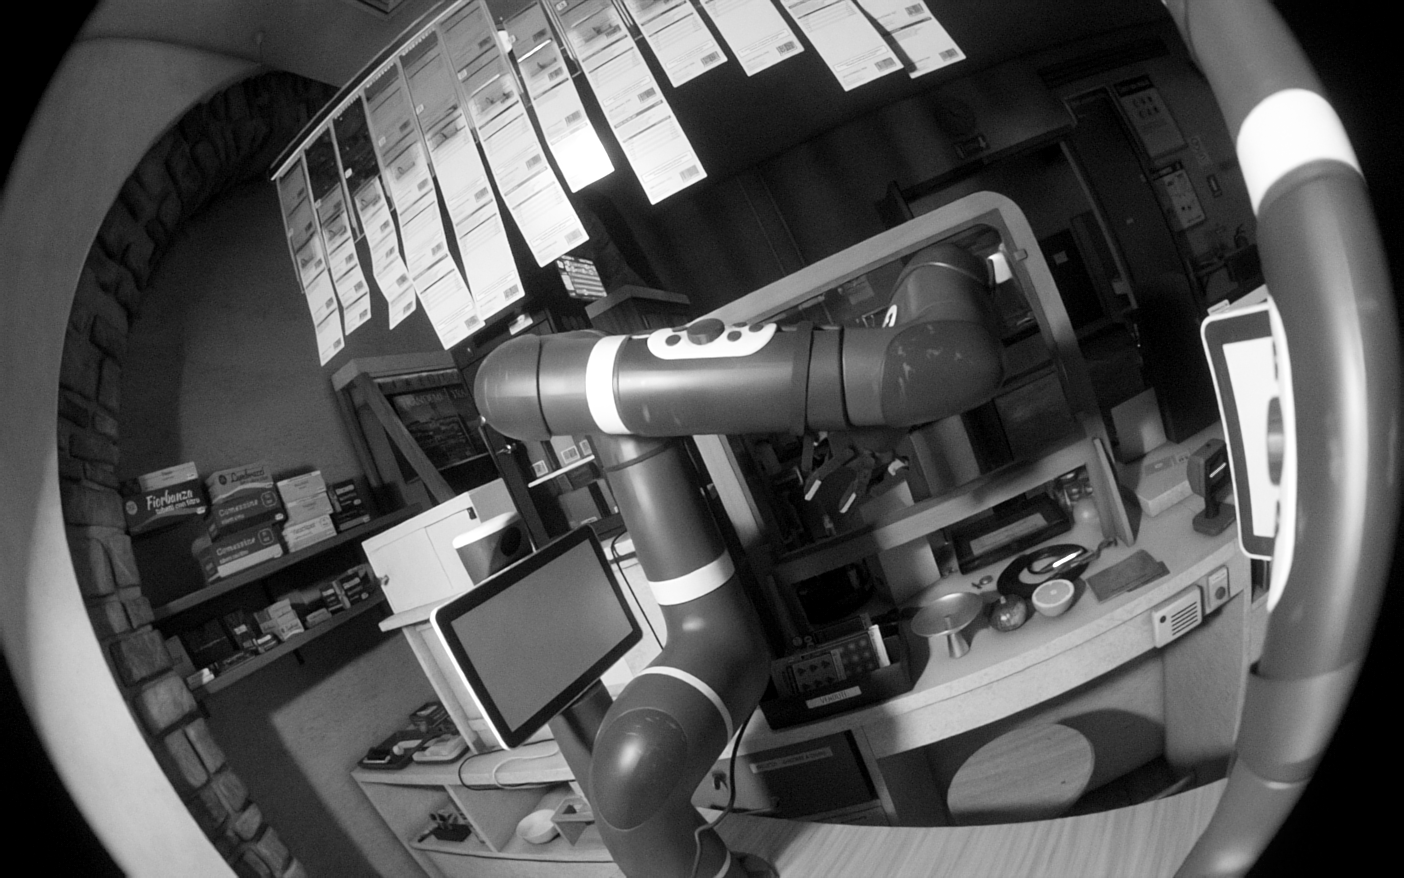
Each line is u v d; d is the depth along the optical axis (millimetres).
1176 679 1050
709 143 3716
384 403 1857
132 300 883
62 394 626
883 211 4245
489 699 523
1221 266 3377
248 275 1666
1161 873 292
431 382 2272
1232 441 249
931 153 4064
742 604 727
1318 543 84
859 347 435
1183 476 878
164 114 883
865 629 933
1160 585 696
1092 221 7293
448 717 1544
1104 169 3345
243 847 645
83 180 632
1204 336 251
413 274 1005
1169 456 991
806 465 701
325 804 1193
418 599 1265
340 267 1091
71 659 439
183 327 1354
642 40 2252
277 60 1295
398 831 1321
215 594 1002
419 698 1723
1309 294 88
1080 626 747
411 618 1198
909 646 991
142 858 330
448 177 987
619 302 2714
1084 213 7313
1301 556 92
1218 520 696
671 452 719
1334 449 79
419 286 1009
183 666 921
